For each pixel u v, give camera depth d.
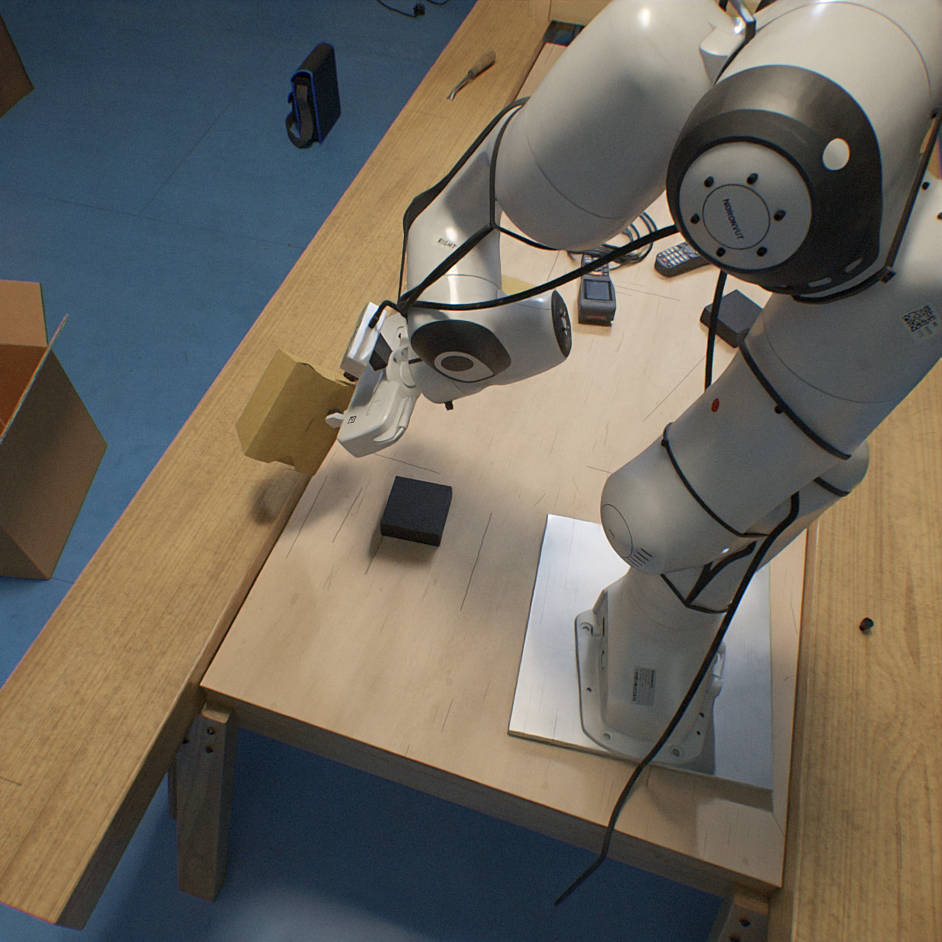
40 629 1.612
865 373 0.457
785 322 0.478
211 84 2.875
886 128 0.358
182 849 1.221
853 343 0.445
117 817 0.805
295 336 1.204
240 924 1.315
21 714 0.853
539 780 0.858
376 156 1.492
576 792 0.852
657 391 1.201
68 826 0.789
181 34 3.086
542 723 0.882
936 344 0.440
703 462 0.580
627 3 0.423
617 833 0.842
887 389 0.467
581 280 1.302
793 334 0.473
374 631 0.955
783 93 0.343
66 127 2.682
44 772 0.818
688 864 0.849
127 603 0.934
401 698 0.907
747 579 0.632
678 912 1.346
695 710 0.831
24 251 2.299
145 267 2.275
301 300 1.251
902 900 0.773
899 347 0.438
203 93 2.837
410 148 1.511
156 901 1.331
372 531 1.038
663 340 1.267
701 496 0.587
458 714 0.898
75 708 0.858
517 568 1.012
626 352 1.248
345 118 2.770
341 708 0.898
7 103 2.731
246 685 0.910
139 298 2.198
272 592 0.981
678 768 0.858
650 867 0.915
